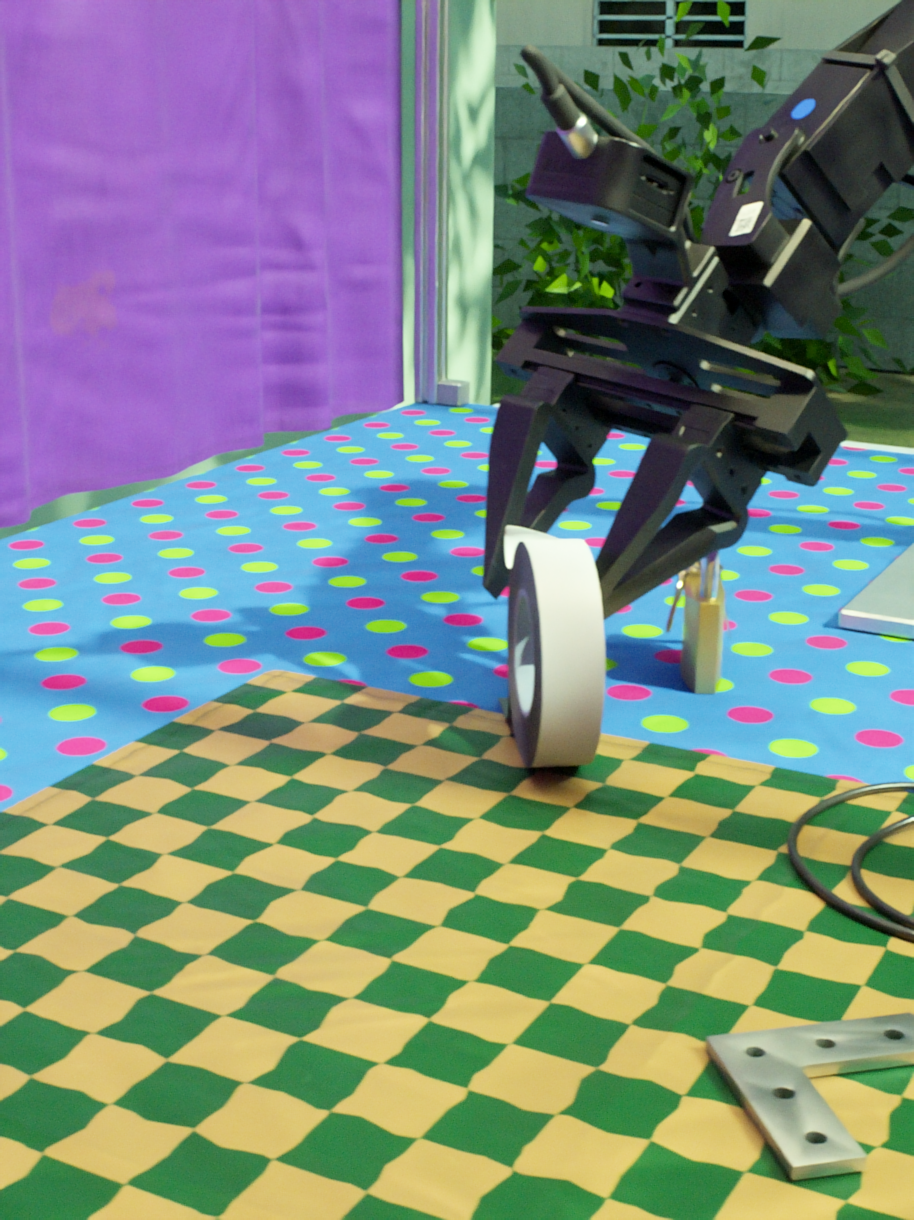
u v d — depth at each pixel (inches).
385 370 51.69
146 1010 19.32
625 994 19.78
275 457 45.91
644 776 25.78
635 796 25.08
